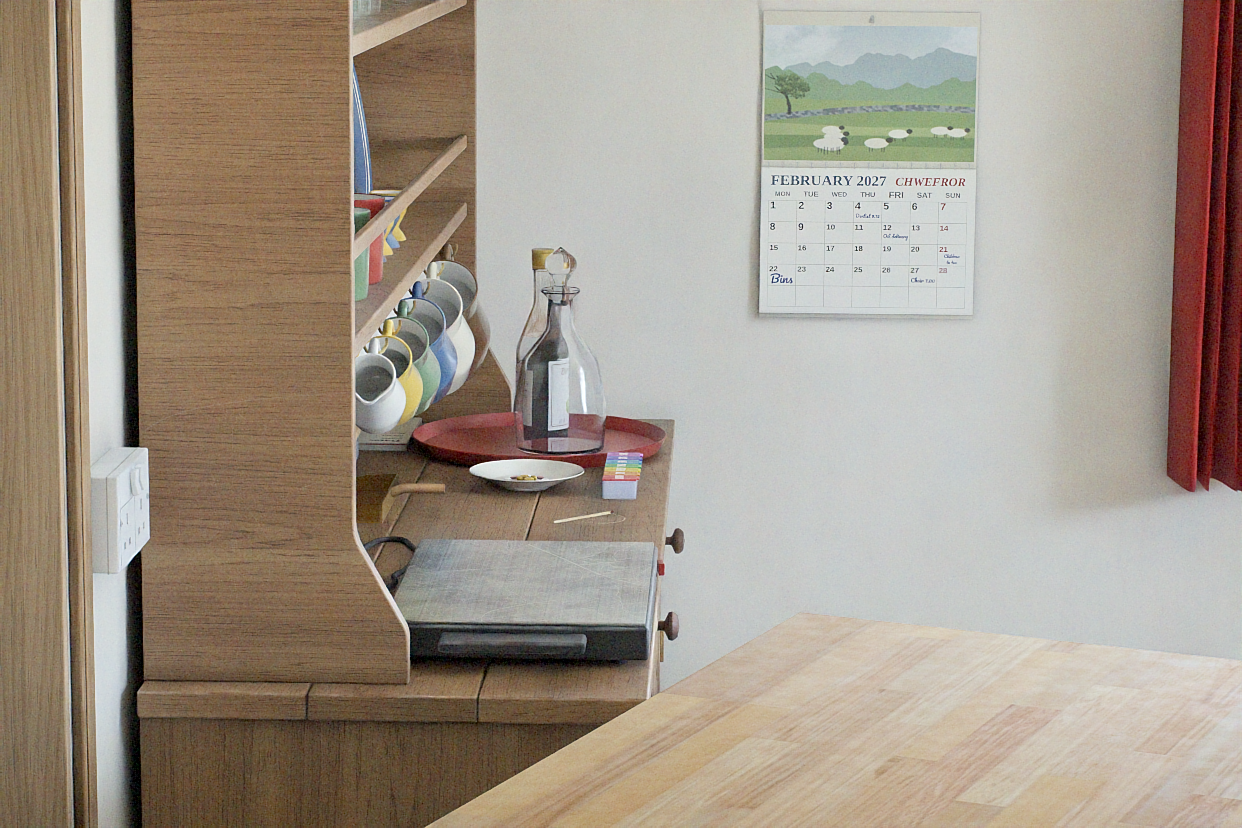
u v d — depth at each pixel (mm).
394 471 3977
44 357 2606
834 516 4434
